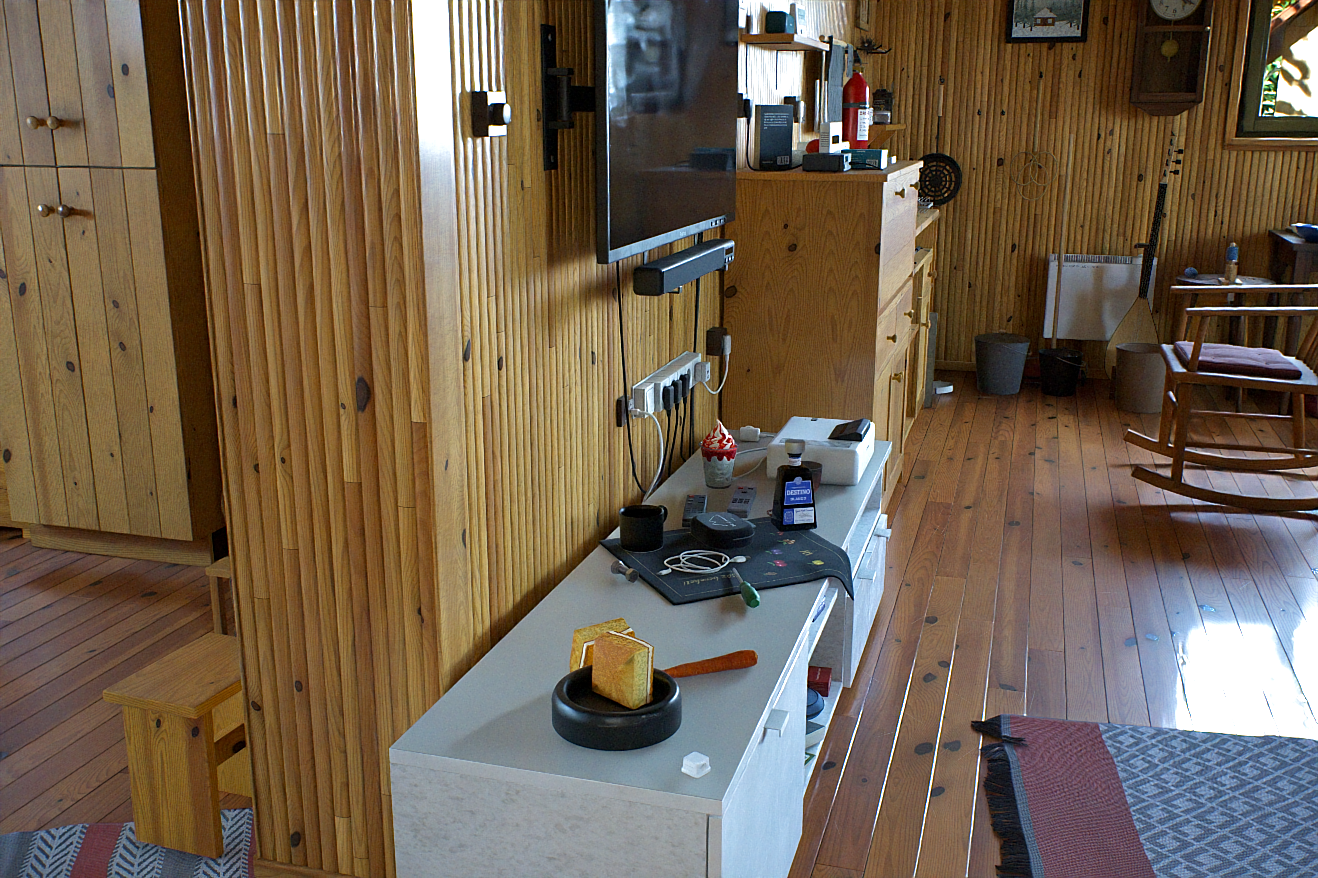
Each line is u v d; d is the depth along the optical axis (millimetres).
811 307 3353
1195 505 4129
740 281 3391
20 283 3403
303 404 1858
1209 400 5638
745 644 1975
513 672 1875
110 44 3142
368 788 1994
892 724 2647
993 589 3398
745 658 1876
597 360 2497
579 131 2298
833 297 3329
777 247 3339
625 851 1586
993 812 2316
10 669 2896
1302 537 3821
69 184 3280
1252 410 5450
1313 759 2500
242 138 1773
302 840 2062
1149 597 3345
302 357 1834
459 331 1878
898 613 3233
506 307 2041
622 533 2383
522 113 2049
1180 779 2421
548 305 2222
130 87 3156
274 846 2085
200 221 1825
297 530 1913
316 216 1769
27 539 3772
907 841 2223
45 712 2690
